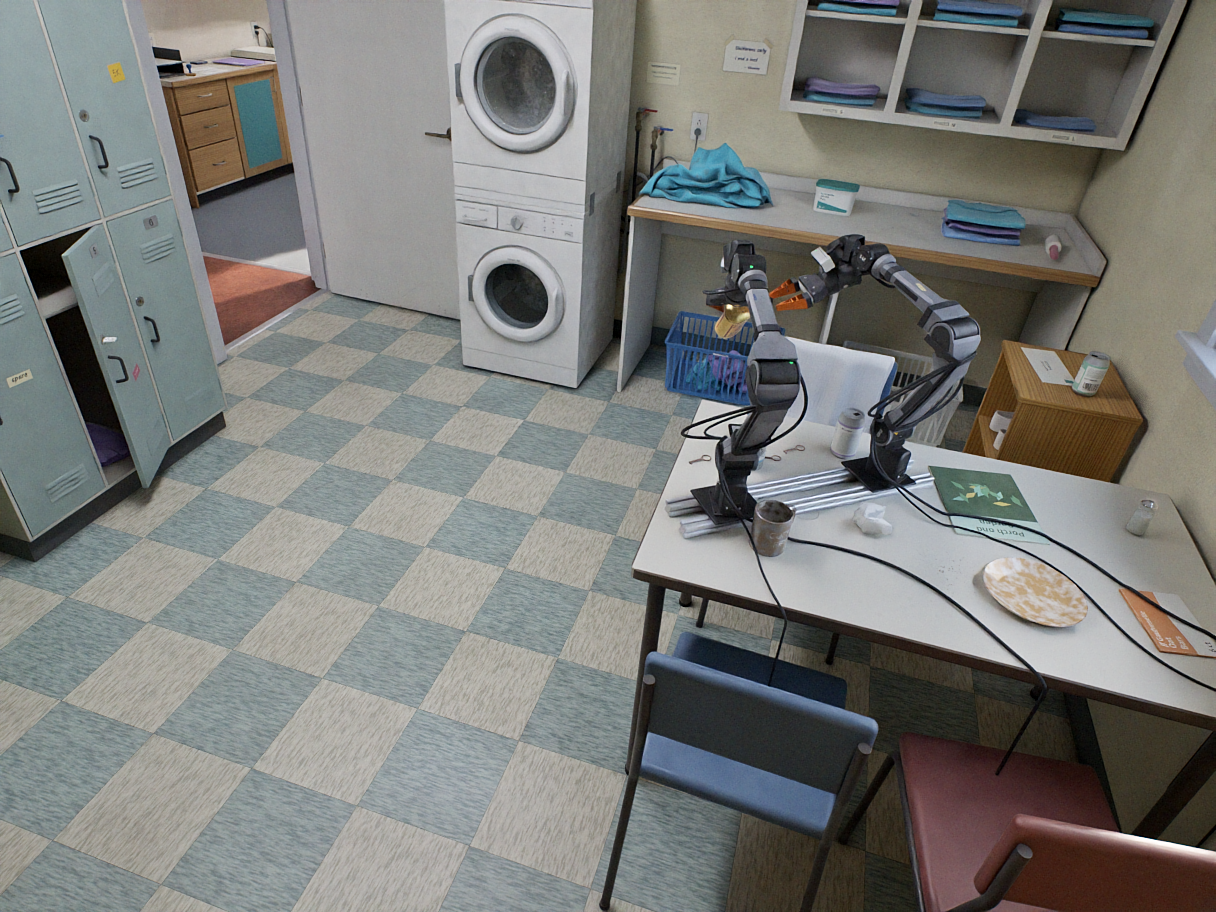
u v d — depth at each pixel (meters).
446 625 2.392
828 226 3.076
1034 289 3.389
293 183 6.187
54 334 2.794
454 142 3.190
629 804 1.556
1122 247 2.649
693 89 3.414
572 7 2.787
